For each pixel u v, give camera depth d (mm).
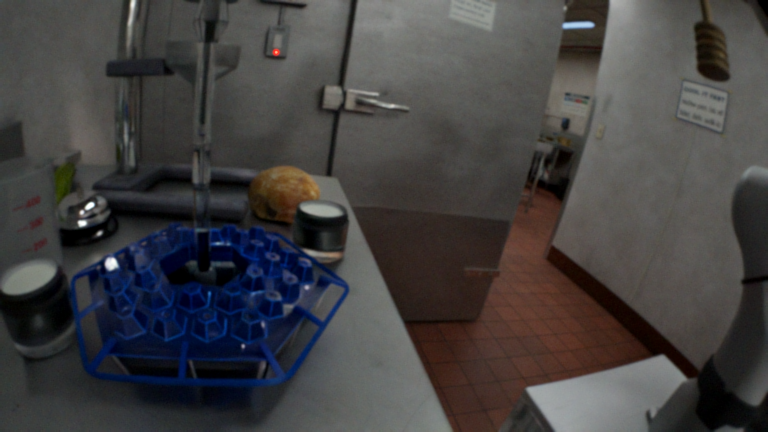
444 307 1838
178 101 1206
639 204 2032
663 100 1742
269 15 1130
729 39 1040
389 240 1585
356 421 198
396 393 223
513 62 1302
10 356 163
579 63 5663
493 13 1190
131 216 392
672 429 311
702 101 1424
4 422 121
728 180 1321
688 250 1638
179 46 350
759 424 880
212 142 1312
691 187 1605
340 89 1235
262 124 1323
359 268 370
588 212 2521
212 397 193
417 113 1343
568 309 2228
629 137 2085
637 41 1855
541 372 1607
